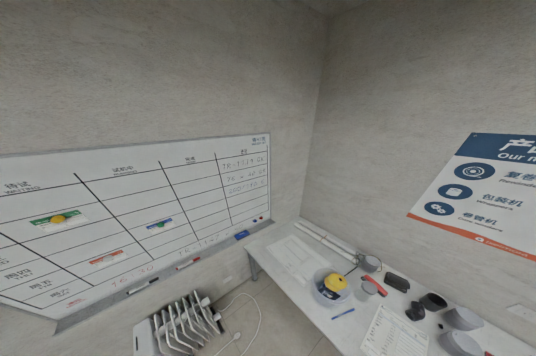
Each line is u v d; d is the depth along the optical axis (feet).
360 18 2.310
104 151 1.662
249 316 4.463
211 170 2.535
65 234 1.800
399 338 2.460
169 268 2.947
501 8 1.538
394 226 3.192
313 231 4.659
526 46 1.524
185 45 1.690
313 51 2.685
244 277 5.284
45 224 1.656
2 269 1.625
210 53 1.852
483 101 1.826
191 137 2.170
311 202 4.765
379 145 2.799
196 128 2.153
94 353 2.966
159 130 1.912
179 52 1.688
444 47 1.873
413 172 2.593
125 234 2.203
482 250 2.357
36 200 1.537
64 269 1.960
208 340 3.698
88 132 1.568
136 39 1.469
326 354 3.738
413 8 1.924
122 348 3.362
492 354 2.287
